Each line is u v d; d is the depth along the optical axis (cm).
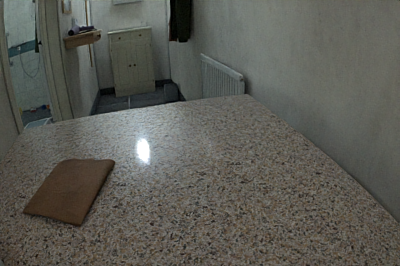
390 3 30.4
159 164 46.1
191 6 185.7
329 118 63.0
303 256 25.5
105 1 278.7
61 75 162.0
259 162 45.1
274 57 86.9
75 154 50.0
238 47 116.7
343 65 52.9
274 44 84.7
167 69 348.9
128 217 33.9
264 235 29.8
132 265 26.3
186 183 40.8
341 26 49.3
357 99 50.3
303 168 42.3
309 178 39.5
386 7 32.1
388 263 19.9
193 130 57.9
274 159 45.6
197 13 173.2
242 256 27.1
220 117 63.8
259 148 49.5
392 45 34.5
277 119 61.6
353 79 50.3
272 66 89.8
